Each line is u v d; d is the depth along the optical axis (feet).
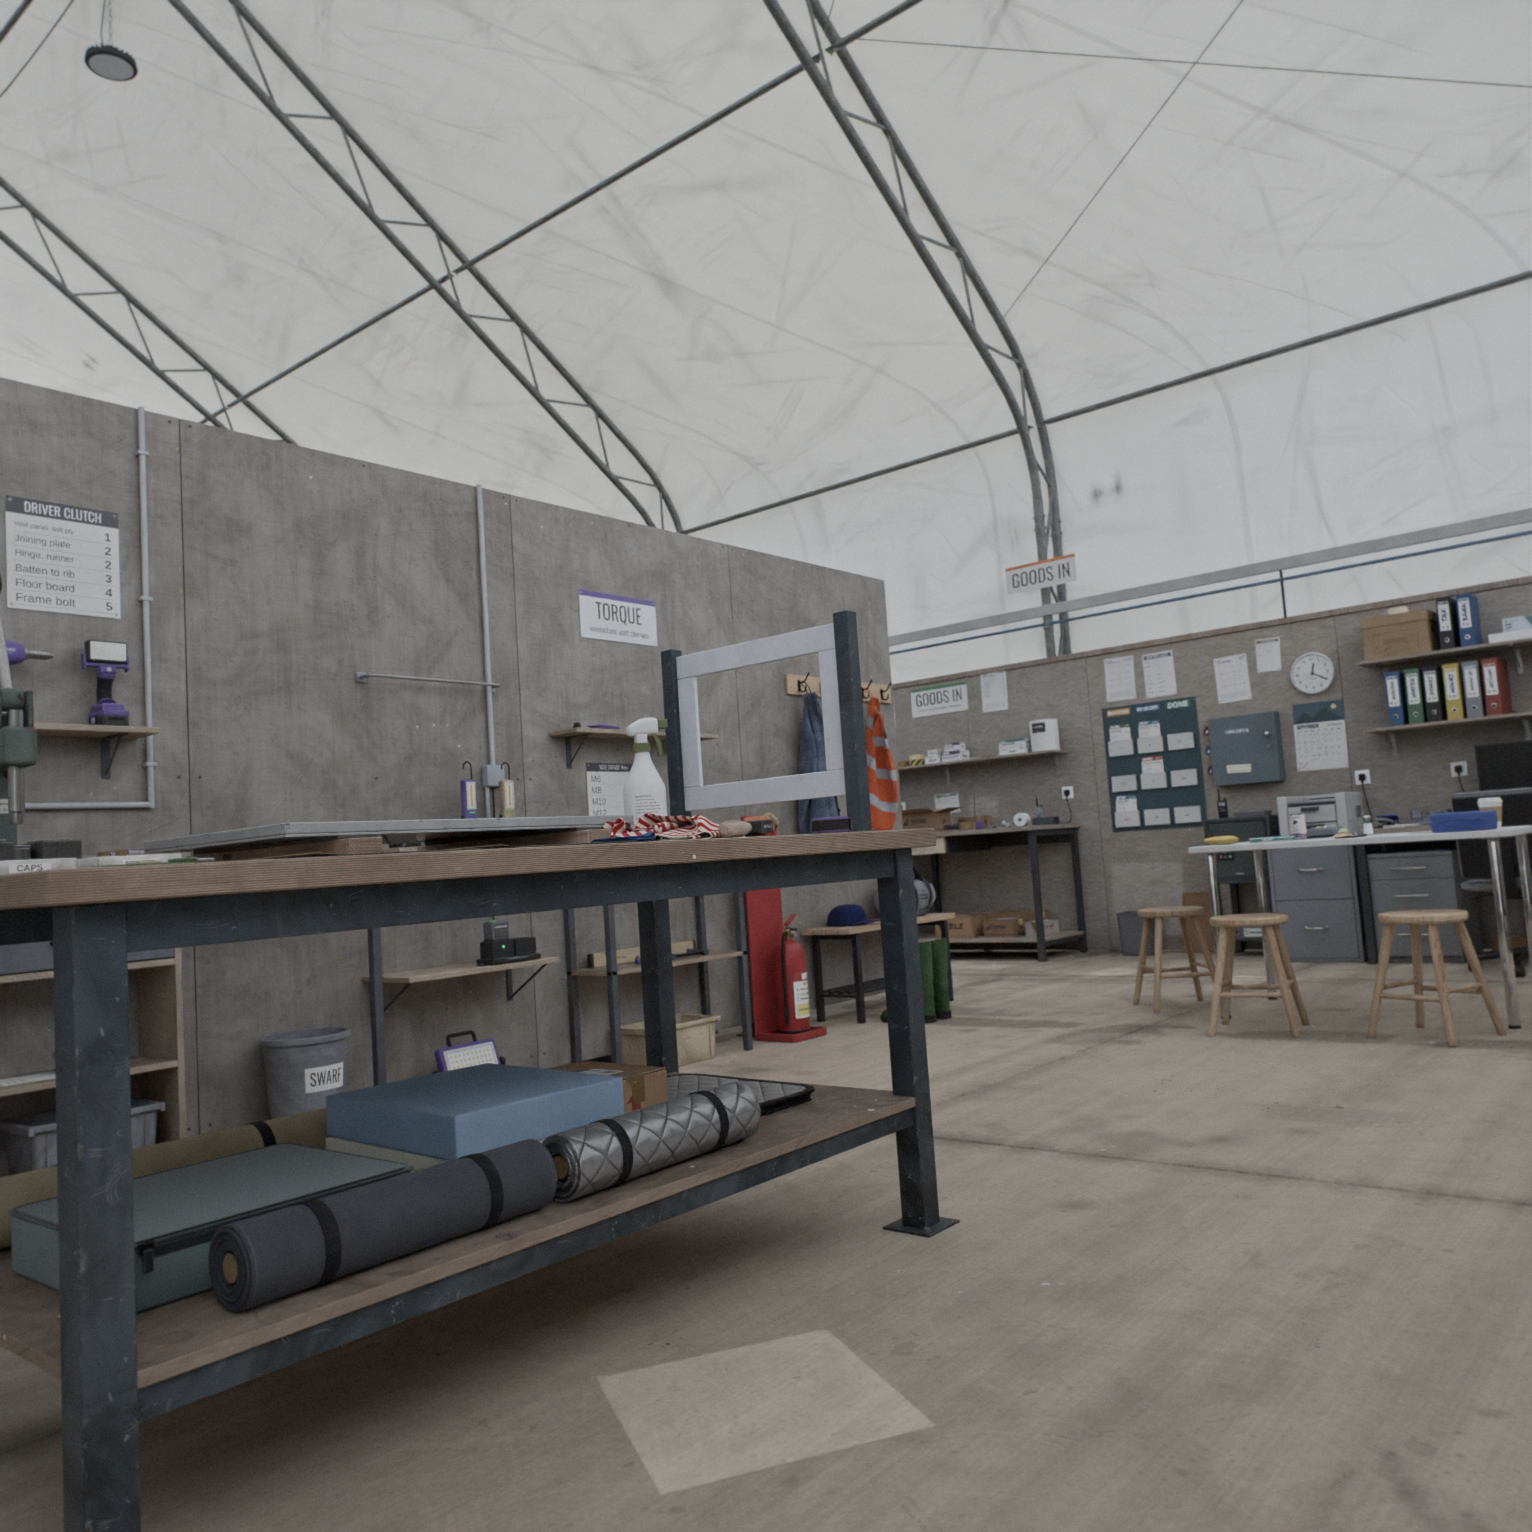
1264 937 18.528
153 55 30.147
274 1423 6.117
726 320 31.556
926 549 32.598
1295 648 25.212
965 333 29.604
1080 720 28.247
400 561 14.401
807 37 24.820
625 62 26.493
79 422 11.779
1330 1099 11.644
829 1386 6.118
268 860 4.974
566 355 34.320
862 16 24.143
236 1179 6.184
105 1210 4.492
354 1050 13.307
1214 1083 12.718
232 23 28.690
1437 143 22.858
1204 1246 7.795
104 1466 4.402
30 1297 5.463
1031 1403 5.788
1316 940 22.914
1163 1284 7.191
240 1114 12.282
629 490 38.161
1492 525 23.136
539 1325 7.199
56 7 29.846
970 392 30.725
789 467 34.735
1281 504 26.736
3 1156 10.658
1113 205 25.793
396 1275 5.430
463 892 5.875
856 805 9.039
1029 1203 8.963
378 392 38.148
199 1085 12.002
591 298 32.313
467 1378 6.509
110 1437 4.427
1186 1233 8.069
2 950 10.085
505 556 15.616
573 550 16.524
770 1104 8.261
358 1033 13.364
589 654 16.552
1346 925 22.582
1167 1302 6.913
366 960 13.528
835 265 29.140
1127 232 26.201
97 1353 4.423
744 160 27.571
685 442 35.746
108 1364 4.447
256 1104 12.417
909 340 30.291
